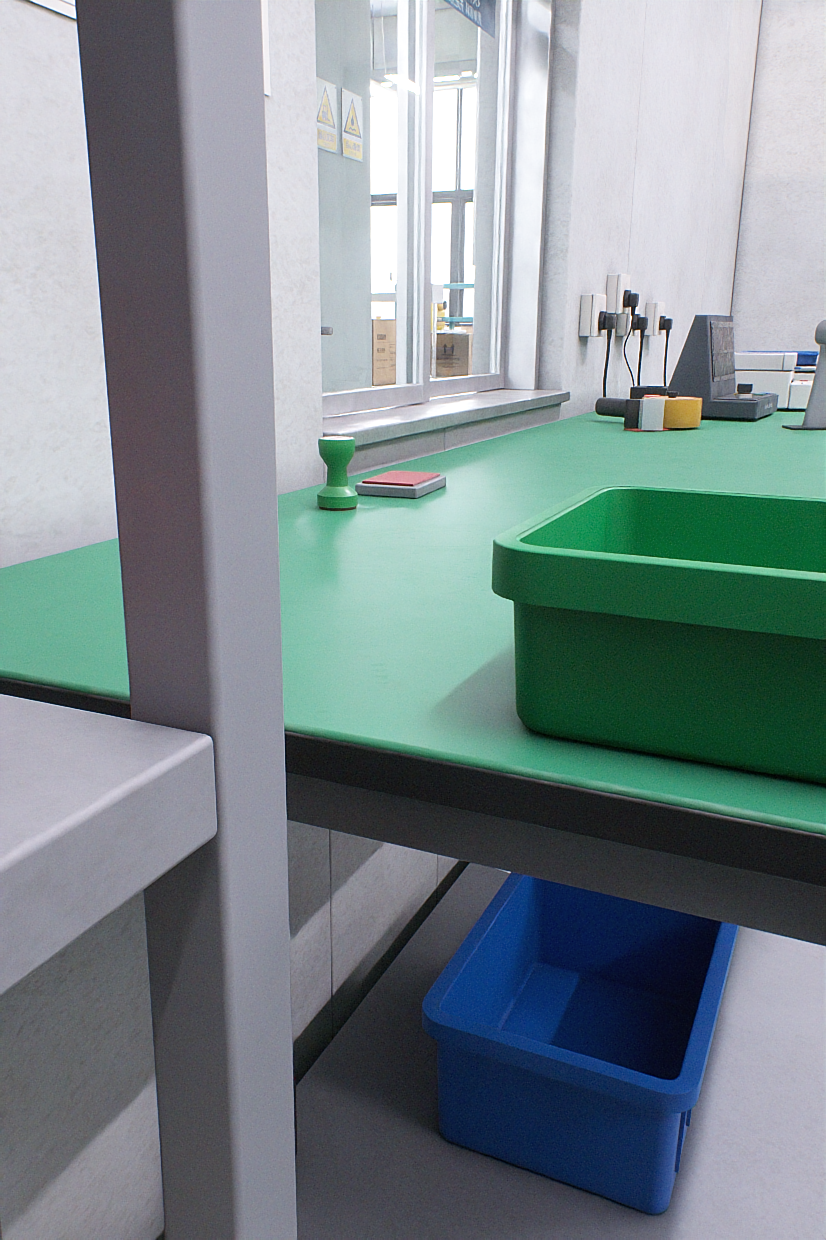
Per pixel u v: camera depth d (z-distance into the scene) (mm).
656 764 410
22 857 240
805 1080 1254
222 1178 358
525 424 1883
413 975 1443
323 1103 1207
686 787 389
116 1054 974
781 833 366
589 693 418
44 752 294
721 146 3436
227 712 313
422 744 427
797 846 365
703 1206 1075
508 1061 1062
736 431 1782
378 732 440
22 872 241
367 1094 1221
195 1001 342
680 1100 995
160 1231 1083
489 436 1713
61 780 276
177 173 268
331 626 596
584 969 1433
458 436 1584
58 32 761
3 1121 846
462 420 1538
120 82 268
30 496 786
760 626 372
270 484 319
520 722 452
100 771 281
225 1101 348
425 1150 1140
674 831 383
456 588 686
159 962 345
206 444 287
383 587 687
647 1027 1335
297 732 447
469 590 681
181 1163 365
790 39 3814
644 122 2425
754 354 2223
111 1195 996
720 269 3752
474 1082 1110
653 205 2622
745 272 4065
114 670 516
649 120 2468
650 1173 1045
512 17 1885
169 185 269
